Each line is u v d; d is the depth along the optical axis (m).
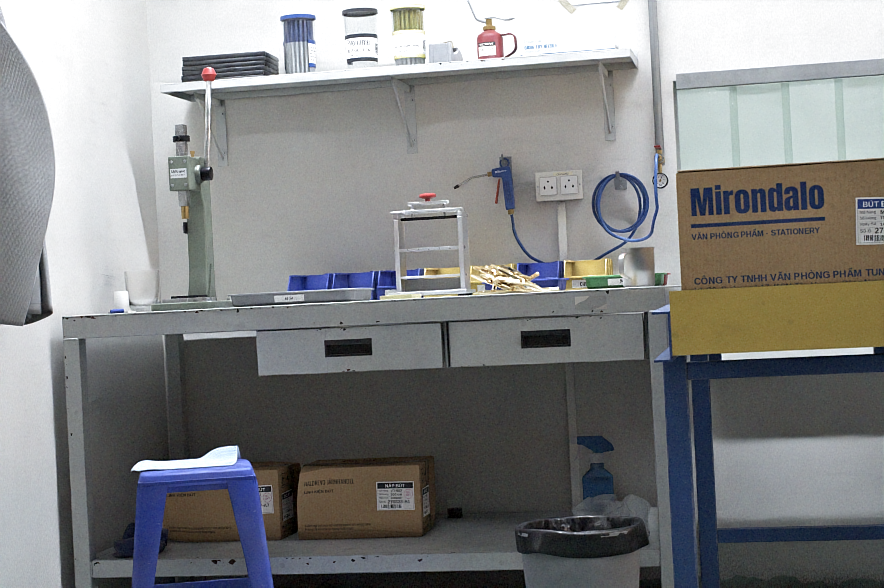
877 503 4.258
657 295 3.633
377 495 4.021
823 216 2.718
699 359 3.805
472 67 4.202
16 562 3.668
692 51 4.337
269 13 4.550
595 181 4.387
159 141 4.611
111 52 4.351
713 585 3.803
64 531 3.920
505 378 4.435
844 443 4.272
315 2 4.525
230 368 4.577
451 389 4.463
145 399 4.463
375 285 4.330
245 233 4.567
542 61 4.169
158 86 4.610
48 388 3.874
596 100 4.385
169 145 4.606
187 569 3.842
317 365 3.783
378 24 4.493
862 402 4.263
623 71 4.371
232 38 4.570
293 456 4.546
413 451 4.483
